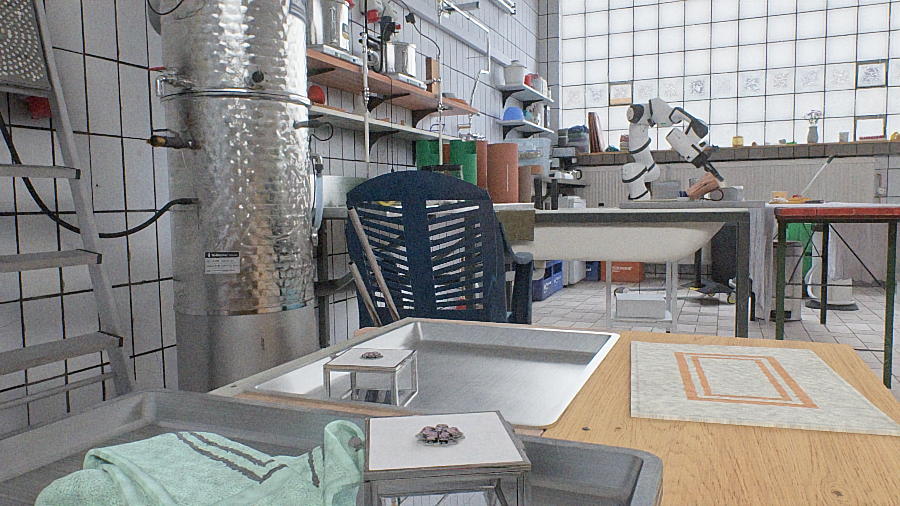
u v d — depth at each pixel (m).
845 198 5.887
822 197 5.959
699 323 4.234
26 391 1.902
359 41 3.278
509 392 0.922
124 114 2.195
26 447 0.552
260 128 2.057
